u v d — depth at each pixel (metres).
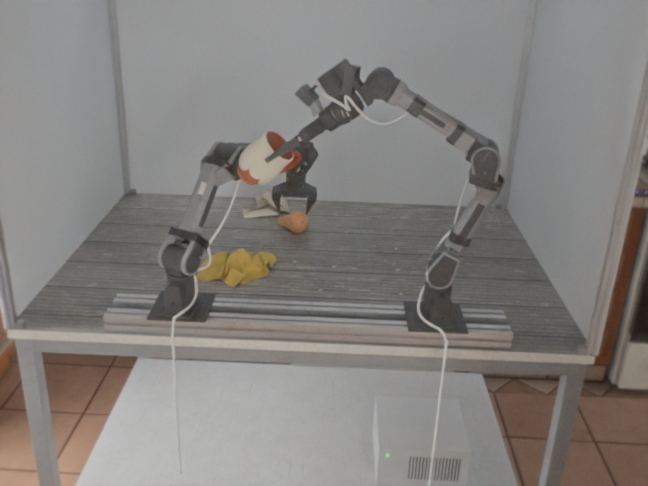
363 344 1.625
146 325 1.645
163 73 2.362
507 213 2.454
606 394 3.025
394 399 2.319
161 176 2.509
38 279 1.809
